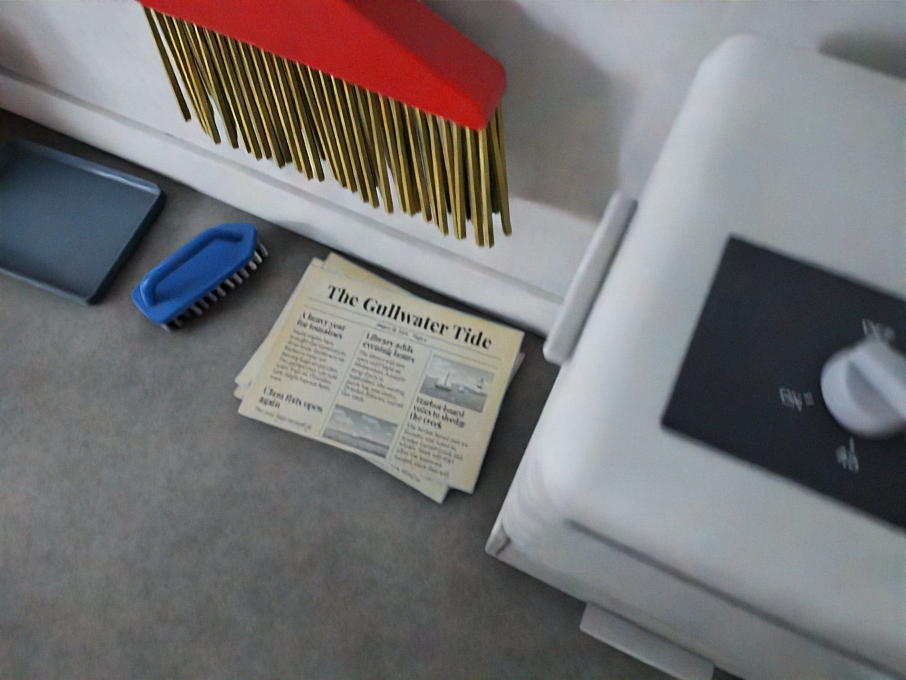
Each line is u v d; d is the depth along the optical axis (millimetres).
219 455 719
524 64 430
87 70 721
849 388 211
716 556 213
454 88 369
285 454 719
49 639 650
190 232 827
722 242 248
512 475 710
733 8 335
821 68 280
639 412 223
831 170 260
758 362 227
